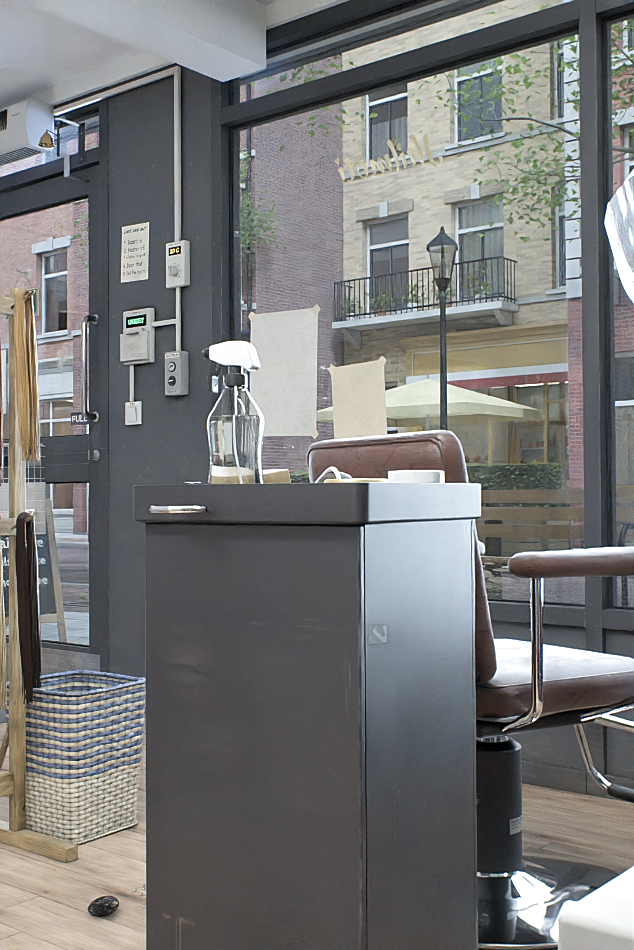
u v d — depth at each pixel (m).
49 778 2.622
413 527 1.573
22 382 2.528
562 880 2.249
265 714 1.526
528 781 3.120
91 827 2.629
